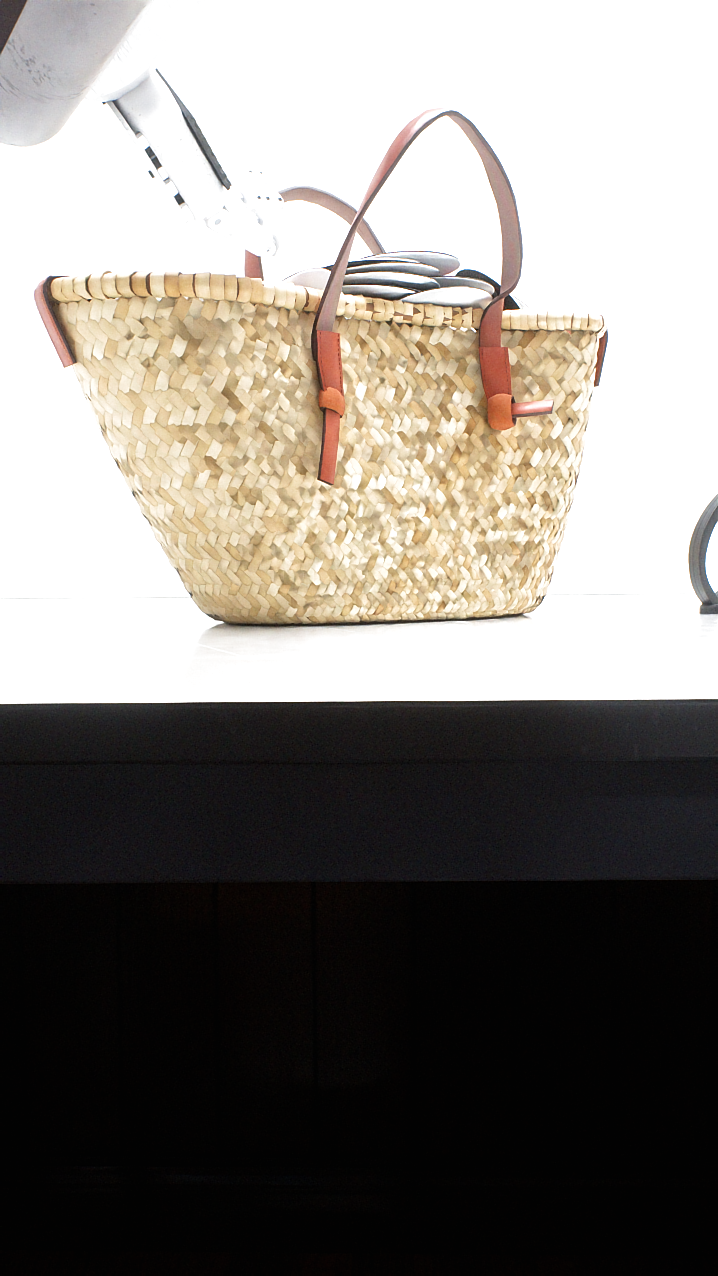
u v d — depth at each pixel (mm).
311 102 1204
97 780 450
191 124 642
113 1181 1397
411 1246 1388
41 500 1230
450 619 874
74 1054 1394
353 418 818
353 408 819
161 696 454
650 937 1368
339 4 1198
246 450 780
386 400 836
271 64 1202
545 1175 1387
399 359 849
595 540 1231
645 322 1217
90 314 765
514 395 883
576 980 1373
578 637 709
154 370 765
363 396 825
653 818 450
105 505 1230
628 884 1364
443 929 1373
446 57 1201
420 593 838
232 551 796
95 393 787
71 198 1211
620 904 1366
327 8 1198
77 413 1225
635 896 1365
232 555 797
